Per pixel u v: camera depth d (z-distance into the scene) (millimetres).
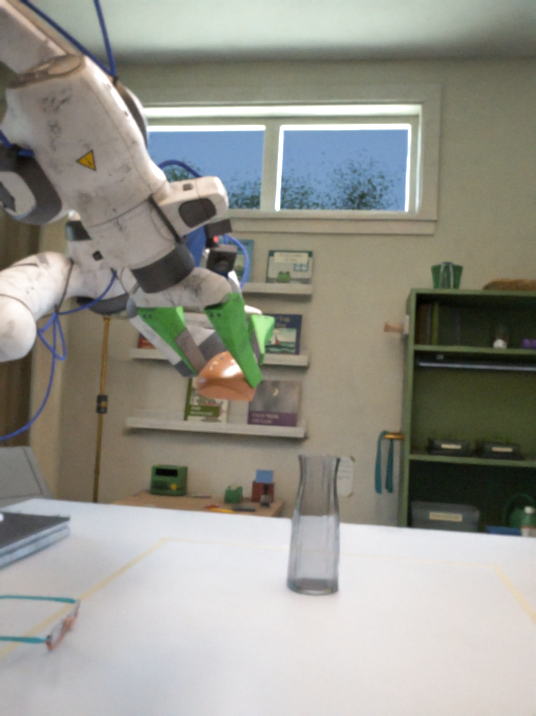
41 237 2722
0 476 2047
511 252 2903
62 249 2786
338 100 3040
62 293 1320
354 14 2697
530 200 2904
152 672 701
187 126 3275
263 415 2971
